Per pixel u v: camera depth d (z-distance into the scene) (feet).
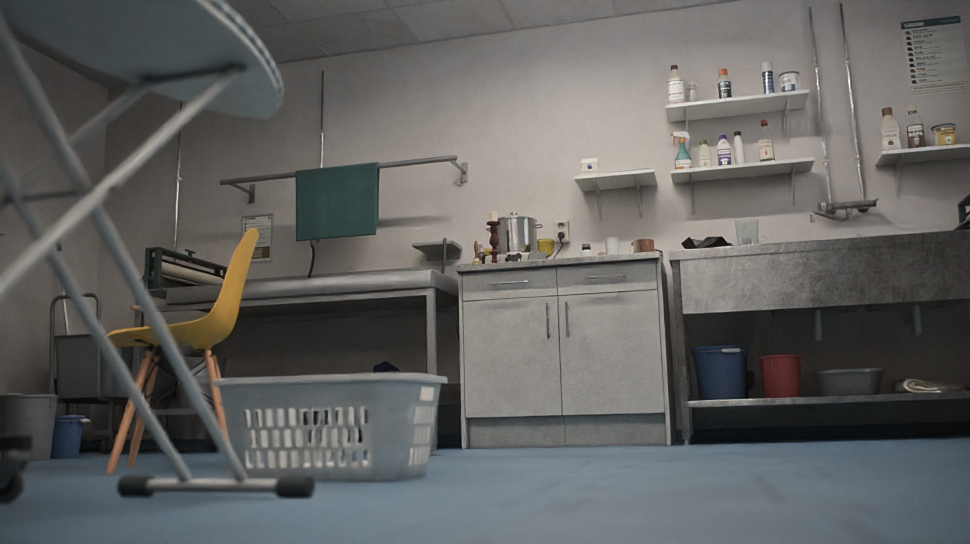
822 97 15.176
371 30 16.736
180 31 5.243
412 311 16.278
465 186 16.629
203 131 18.364
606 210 15.847
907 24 14.990
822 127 15.007
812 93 15.232
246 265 9.947
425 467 7.539
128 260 4.693
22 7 4.866
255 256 17.544
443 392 16.080
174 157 18.448
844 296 12.656
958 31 14.749
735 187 15.315
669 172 15.661
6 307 15.948
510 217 14.897
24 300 16.393
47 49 17.094
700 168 14.806
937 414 13.889
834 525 3.557
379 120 17.330
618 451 11.523
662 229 15.528
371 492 5.893
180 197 18.245
